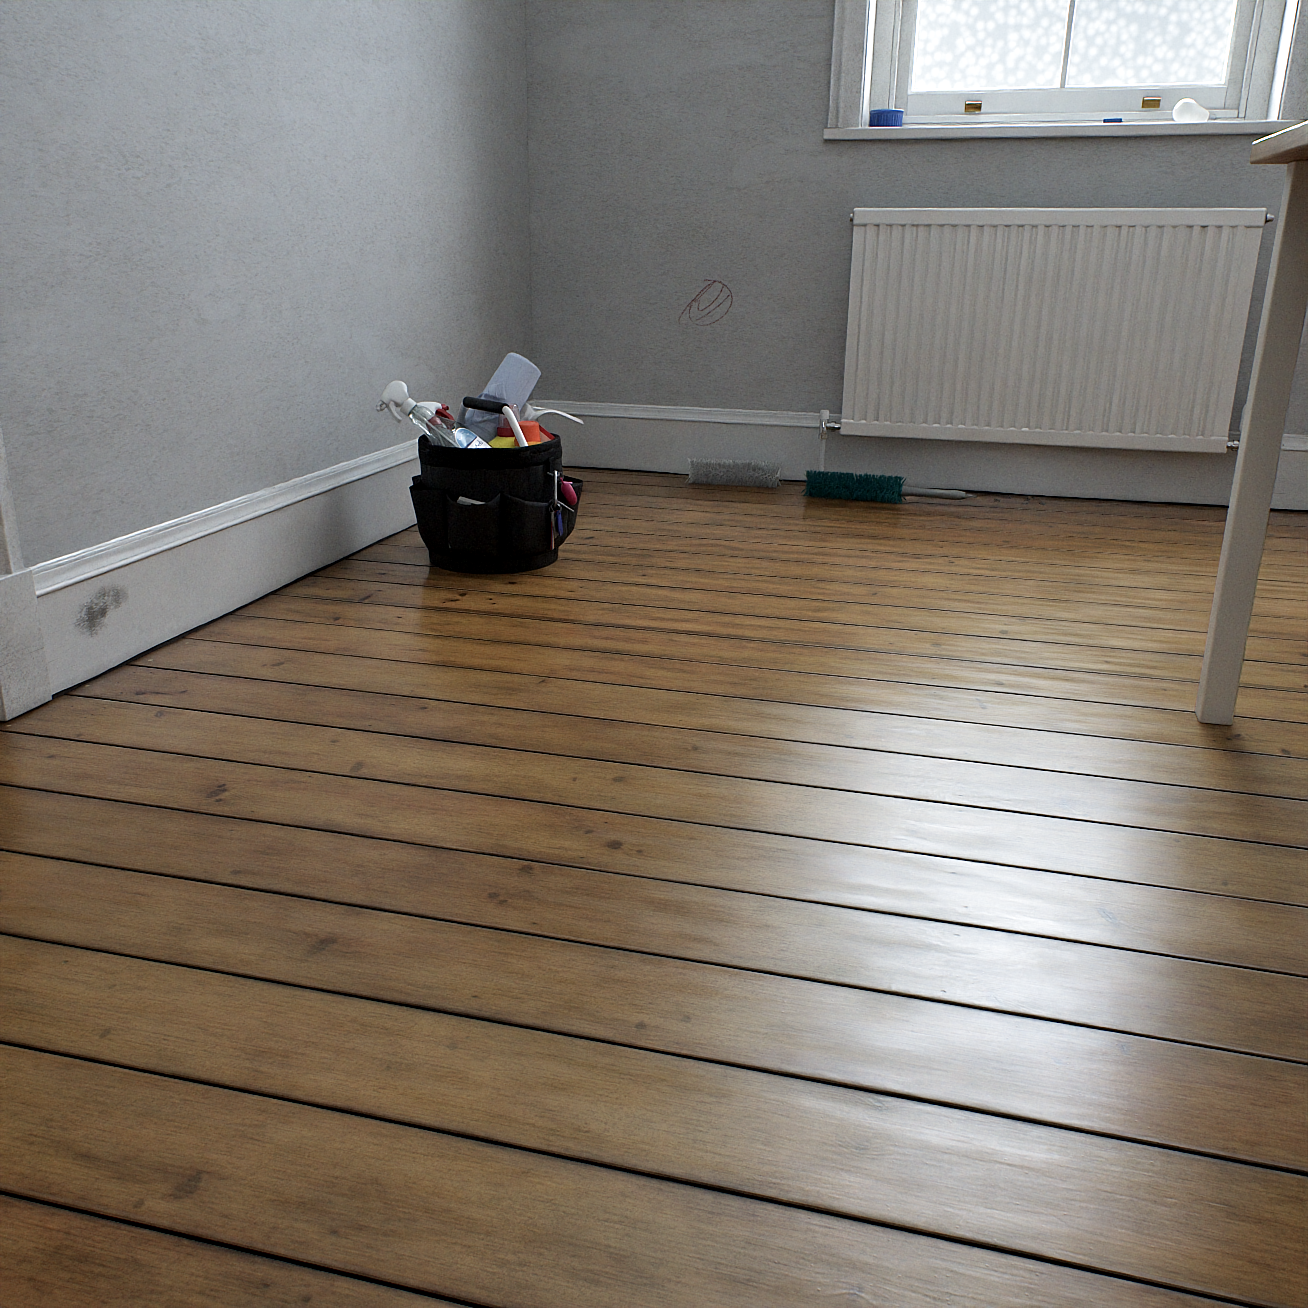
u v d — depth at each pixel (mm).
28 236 1755
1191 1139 978
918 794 1572
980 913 1297
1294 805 1557
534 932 1251
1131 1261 861
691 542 2852
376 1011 1122
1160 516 3176
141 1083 1026
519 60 3393
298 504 2465
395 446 2891
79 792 1551
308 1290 829
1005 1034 1101
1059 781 1615
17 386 1760
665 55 3337
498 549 2531
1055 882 1362
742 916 1285
